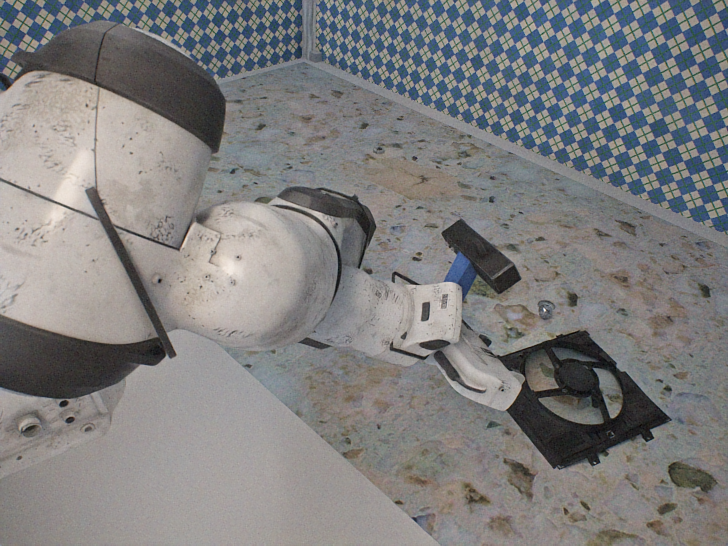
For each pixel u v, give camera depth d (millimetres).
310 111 1559
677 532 706
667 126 1224
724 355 947
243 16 1652
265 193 1232
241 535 671
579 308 1014
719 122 1154
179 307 371
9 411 691
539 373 891
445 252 1113
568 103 1352
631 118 1268
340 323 619
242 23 1661
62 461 727
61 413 733
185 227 362
